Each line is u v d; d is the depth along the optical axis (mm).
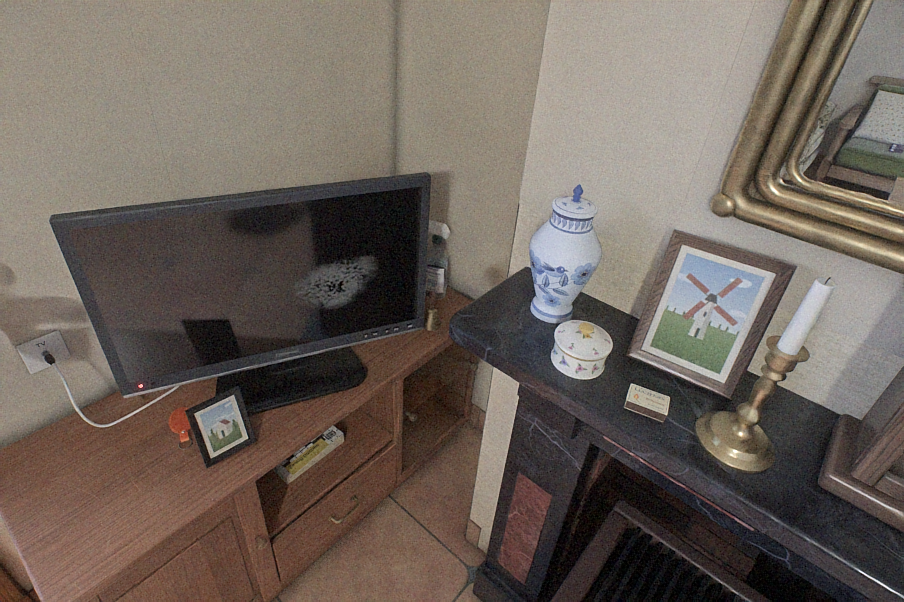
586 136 855
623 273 912
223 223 1055
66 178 1045
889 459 590
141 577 1019
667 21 710
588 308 935
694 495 862
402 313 1388
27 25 905
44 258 1075
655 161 796
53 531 1003
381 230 1218
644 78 759
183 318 1135
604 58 786
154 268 1048
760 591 971
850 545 588
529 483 1165
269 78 1287
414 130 1641
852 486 621
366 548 1631
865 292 681
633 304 923
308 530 1427
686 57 712
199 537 1108
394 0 1476
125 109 1074
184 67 1127
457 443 1985
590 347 764
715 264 738
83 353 1220
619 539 945
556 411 952
